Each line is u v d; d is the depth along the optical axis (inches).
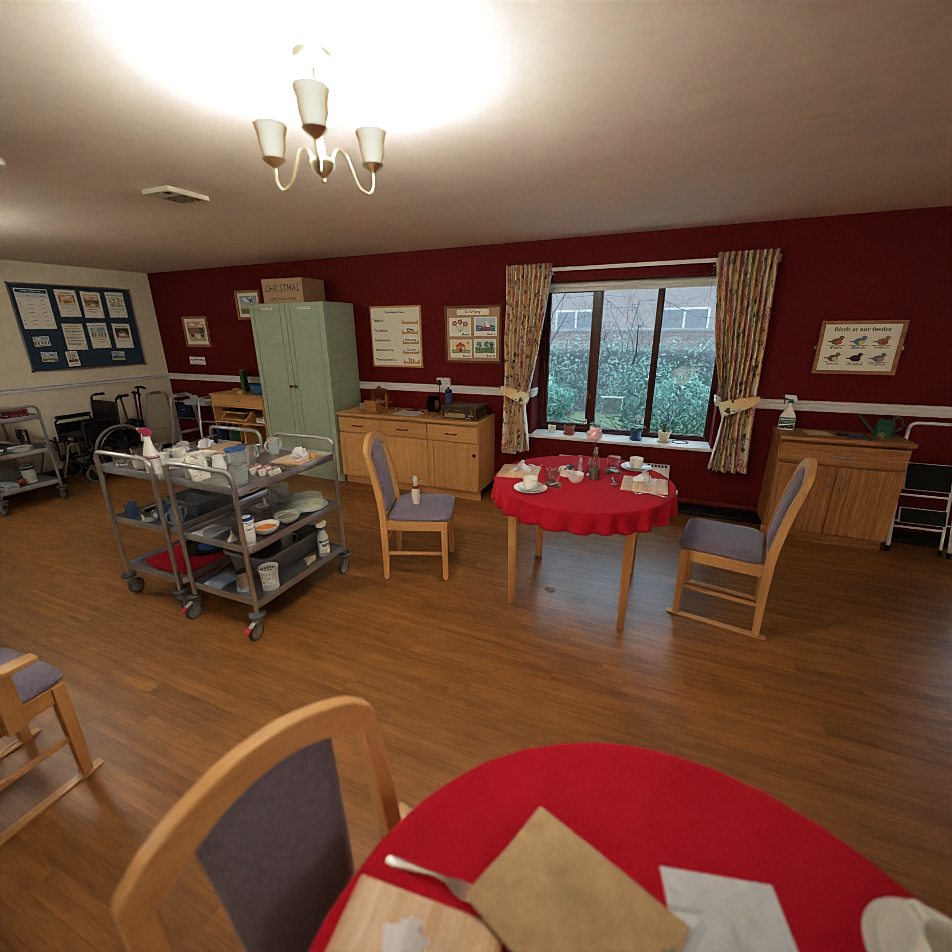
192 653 95.16
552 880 29.92
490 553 135.60
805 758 70.75
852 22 44.31
